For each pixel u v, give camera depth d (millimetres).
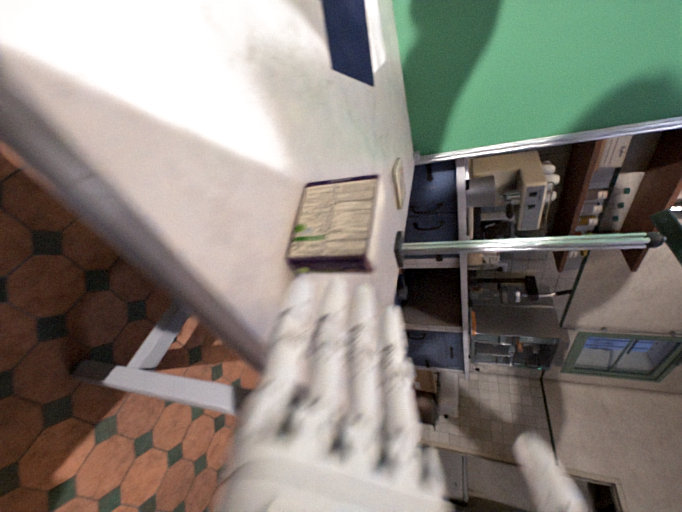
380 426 124
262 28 235
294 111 277
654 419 2743
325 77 343
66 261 734
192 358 1064
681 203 1401
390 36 680
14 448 642
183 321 778
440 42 741
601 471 2618
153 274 210
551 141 825
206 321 250
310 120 306
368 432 115
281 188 253
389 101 653
